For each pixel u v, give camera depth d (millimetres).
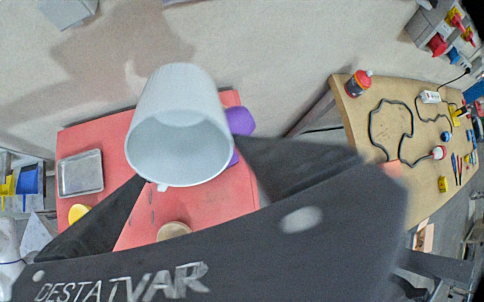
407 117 399
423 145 363
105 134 596
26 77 356
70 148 618
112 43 343
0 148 725
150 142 195
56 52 318
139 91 555
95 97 540
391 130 415
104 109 626
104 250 89
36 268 53
